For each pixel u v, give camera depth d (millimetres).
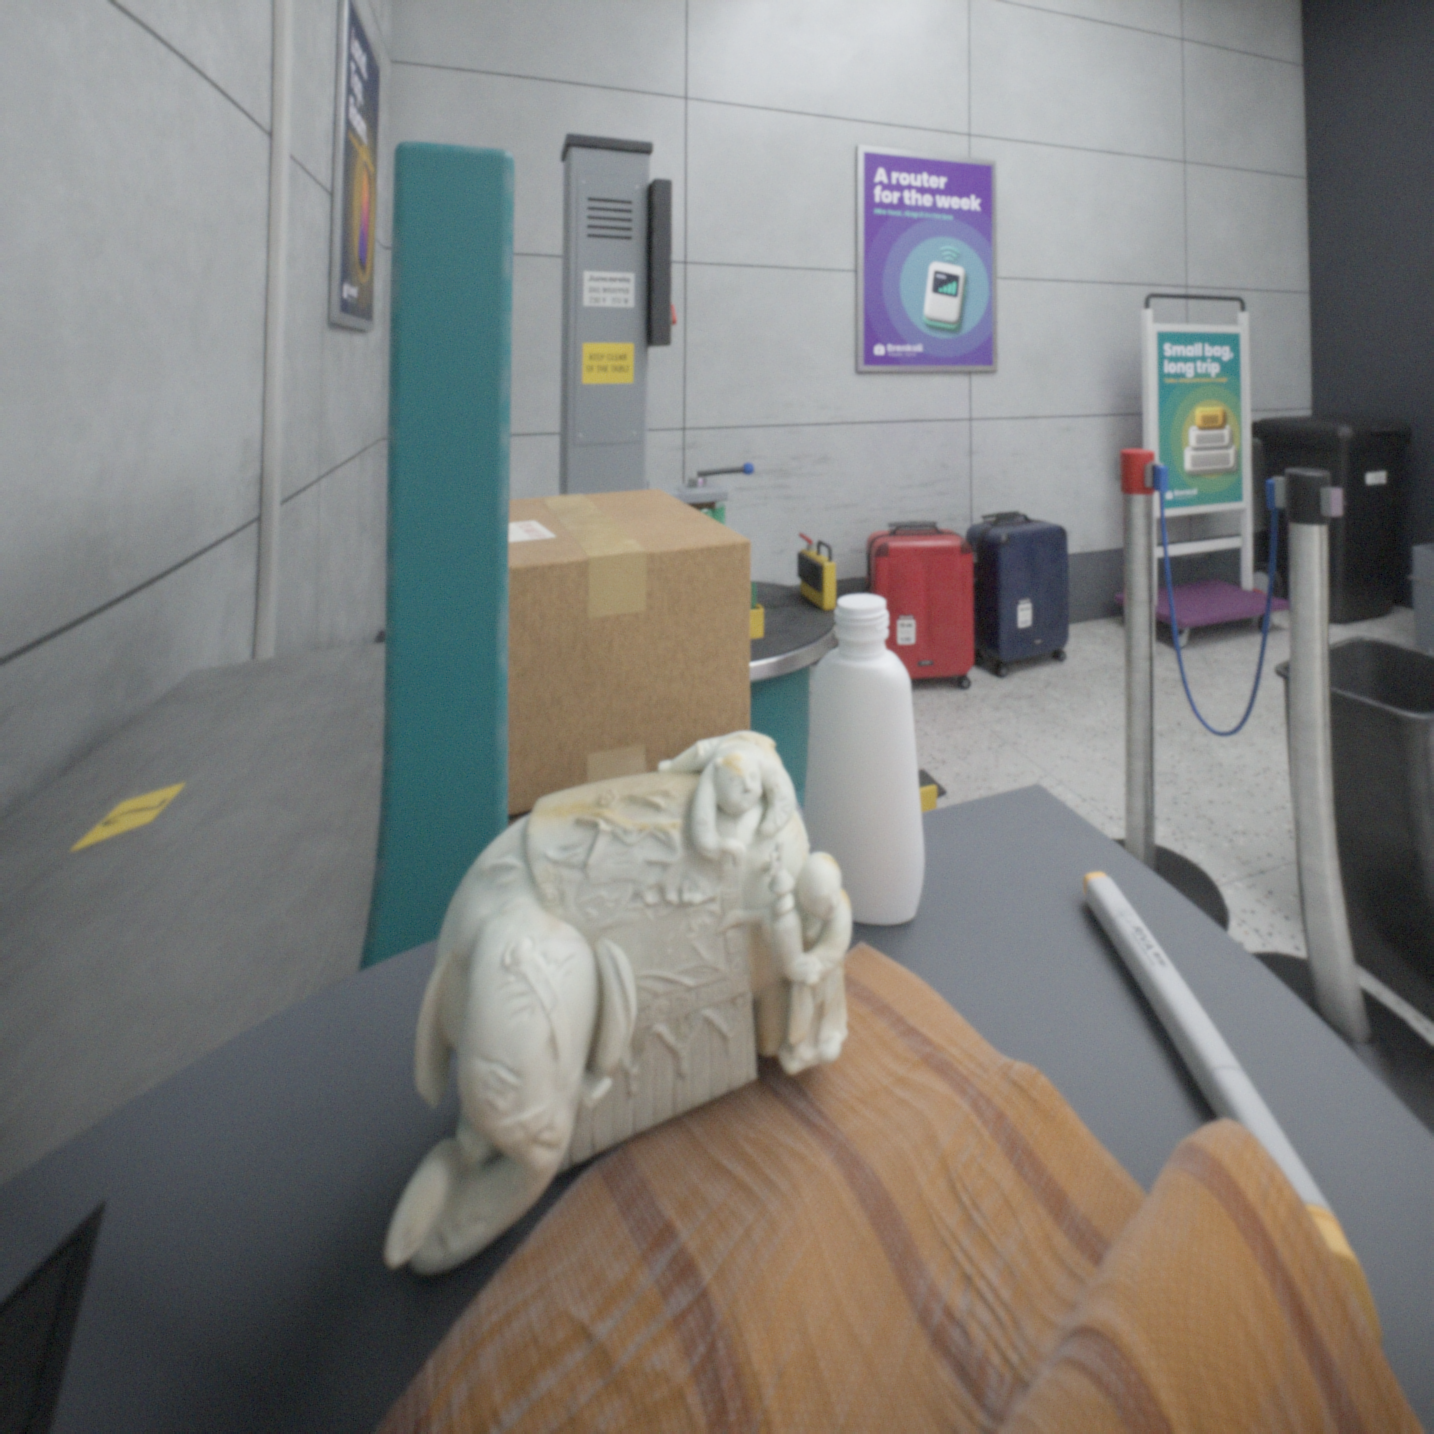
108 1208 295
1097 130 3724
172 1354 263
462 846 495
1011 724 2576
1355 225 4012
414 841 485
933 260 3339
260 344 1252
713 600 729
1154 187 3847
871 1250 243
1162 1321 218
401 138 2598
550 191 2774
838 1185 254
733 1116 270
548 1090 242
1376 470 3540
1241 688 2844
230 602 1148
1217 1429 213
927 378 3329
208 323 1035
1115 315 3729
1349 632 3422
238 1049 322
